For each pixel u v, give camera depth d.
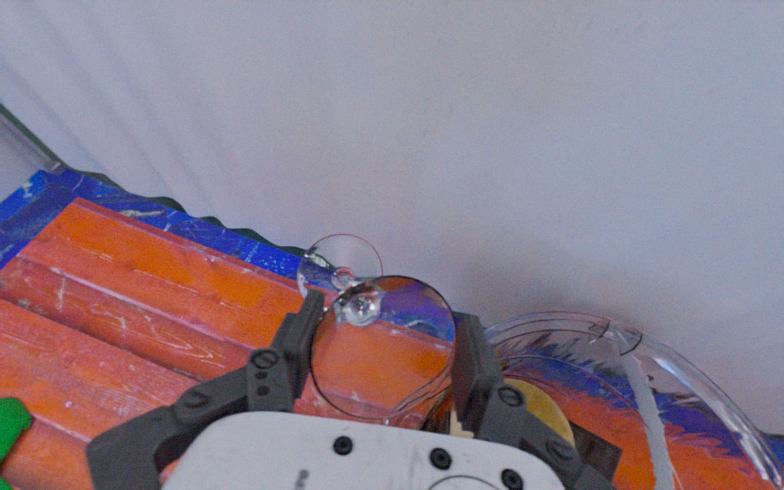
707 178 0.237
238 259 0.584
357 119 0.303
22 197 0.596
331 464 0.082
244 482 0.075
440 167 0.318
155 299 0.539
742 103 0.193
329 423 0.093
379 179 0.371
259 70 0.309
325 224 0.492
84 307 0.522
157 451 0.095
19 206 0.588
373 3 0.222
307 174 0.411
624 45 0.192
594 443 0.365
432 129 0.287
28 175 0.613
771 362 0.404
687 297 0.354
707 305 0.348
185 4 0.270
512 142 0.269
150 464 0.090
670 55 0.192
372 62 0.256
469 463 0.089
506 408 0.117
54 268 0.545
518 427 0.111
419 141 0.307
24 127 0.915
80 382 0.476
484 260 0.420
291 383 0.124
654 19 0.180
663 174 0.243
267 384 0.109
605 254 0.333
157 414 0.102
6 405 0.445
